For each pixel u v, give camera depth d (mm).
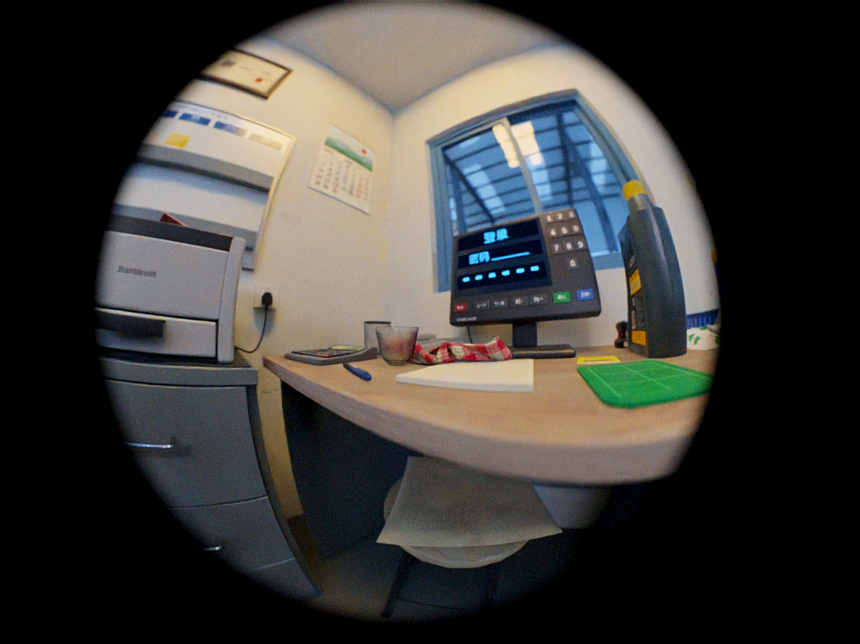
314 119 755
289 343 688
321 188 816
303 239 756
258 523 179
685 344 112
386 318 1078
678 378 65
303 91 667
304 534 431
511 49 547
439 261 949
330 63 733
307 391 234
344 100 905
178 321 183
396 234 1096
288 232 704
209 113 322
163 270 163
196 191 388
